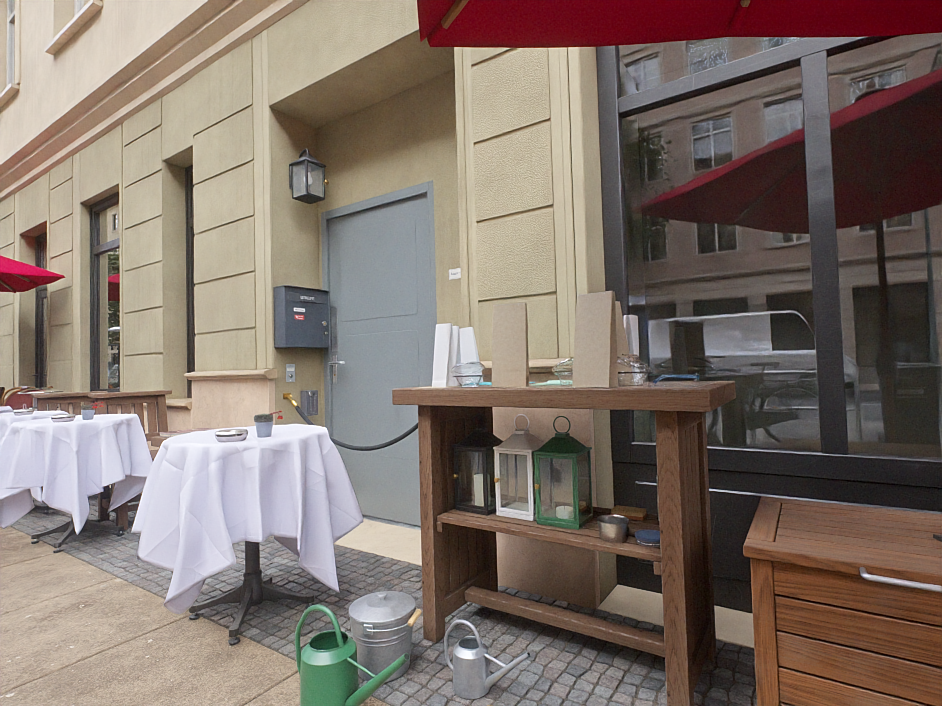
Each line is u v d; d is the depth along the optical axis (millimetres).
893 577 1029
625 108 2270
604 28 1523
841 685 1090
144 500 1930
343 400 3557
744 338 3365
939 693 1003
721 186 3455
